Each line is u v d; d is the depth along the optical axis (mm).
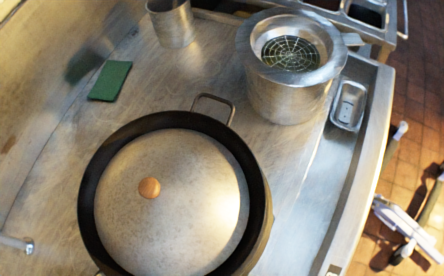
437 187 1150
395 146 1302
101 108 801
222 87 782
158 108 774
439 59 1684
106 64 871
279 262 619
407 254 1019
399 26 1875
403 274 1082
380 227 1231
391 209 1120
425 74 1630
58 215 655
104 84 832
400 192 1296
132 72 852
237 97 761
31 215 660
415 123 1469
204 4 1544
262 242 534
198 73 816
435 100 1523
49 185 700
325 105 720
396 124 1485
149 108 778
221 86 784
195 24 923
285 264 614
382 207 1198
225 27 898
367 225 1250
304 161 657
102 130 764
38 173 723
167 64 848
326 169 713
